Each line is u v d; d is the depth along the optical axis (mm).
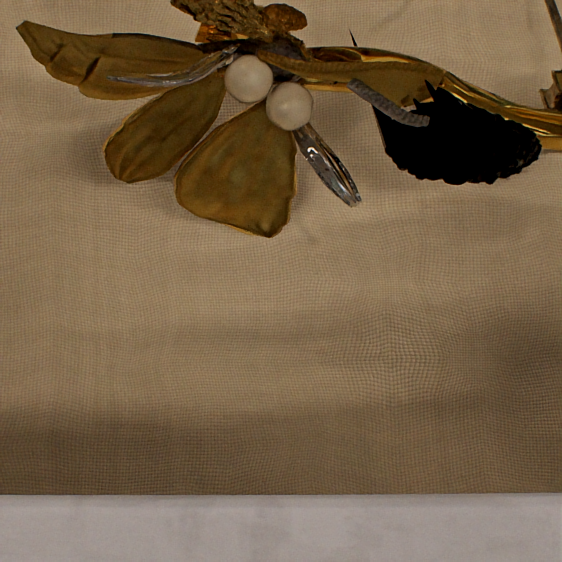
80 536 67
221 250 151
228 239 151
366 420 144
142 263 150
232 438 144
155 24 160
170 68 136
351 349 147
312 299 149
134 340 147
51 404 145
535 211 152
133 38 133
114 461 143
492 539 66
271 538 66
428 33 159
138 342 147
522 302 148
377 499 69
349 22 159
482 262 150
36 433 144
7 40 159
